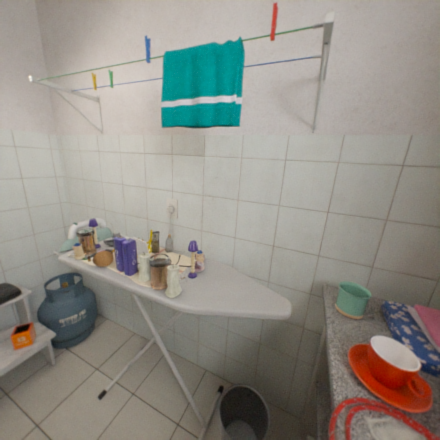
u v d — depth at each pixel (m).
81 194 1.499
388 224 0.755
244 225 1.003
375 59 0.668
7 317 1.376
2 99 1.191
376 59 0.667
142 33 0.996
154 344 1.534
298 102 0.787
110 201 1.381
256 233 0.986
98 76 1.175
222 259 1.105
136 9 0.980
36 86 1.321
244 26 0.805
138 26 0.997
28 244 1.418
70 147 1.427
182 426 1.072
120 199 1.335
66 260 0.969
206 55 0.576
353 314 0.681
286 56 0.769
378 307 0.756
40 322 1.378
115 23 1.047
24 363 1.345
